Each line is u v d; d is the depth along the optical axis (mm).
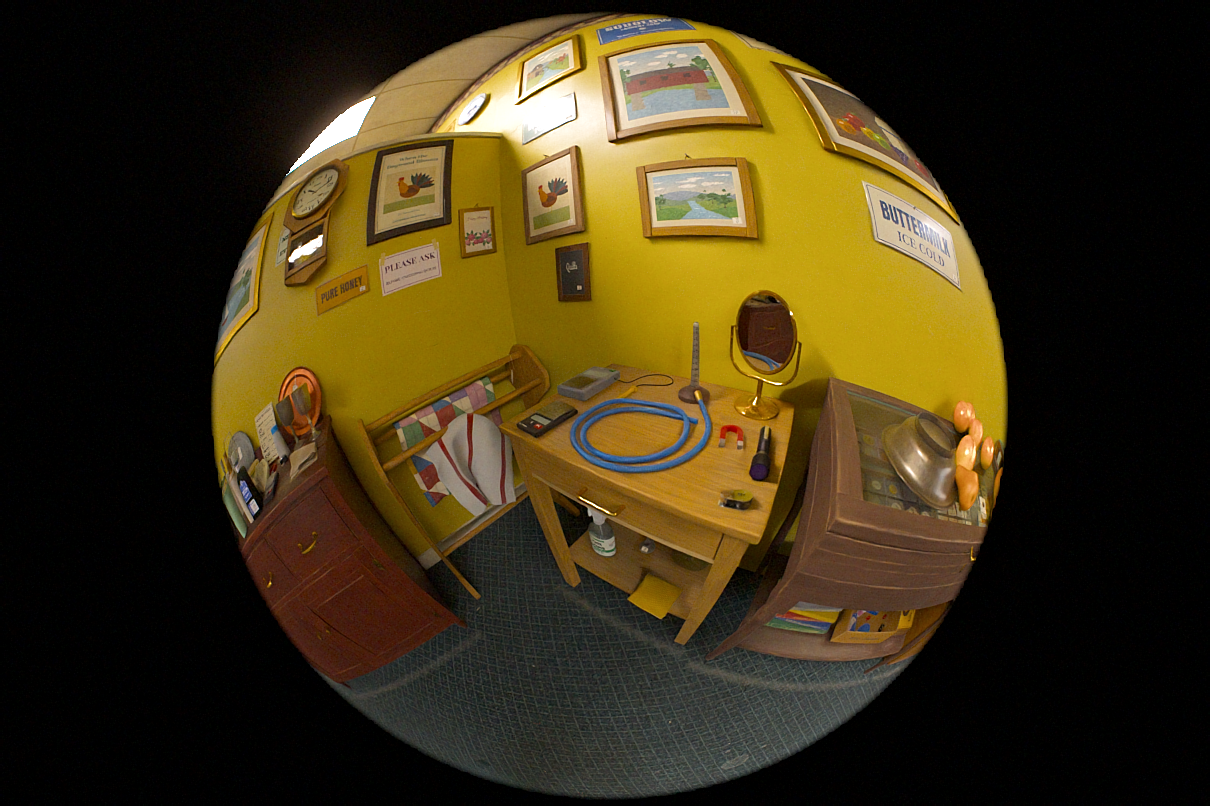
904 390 391
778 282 540
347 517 408
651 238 685
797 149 297
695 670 598
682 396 683
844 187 280
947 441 166
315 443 401
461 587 957
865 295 396
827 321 498
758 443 479
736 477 438
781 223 458
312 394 508
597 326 942
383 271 660
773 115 255
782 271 520
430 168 590
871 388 470
